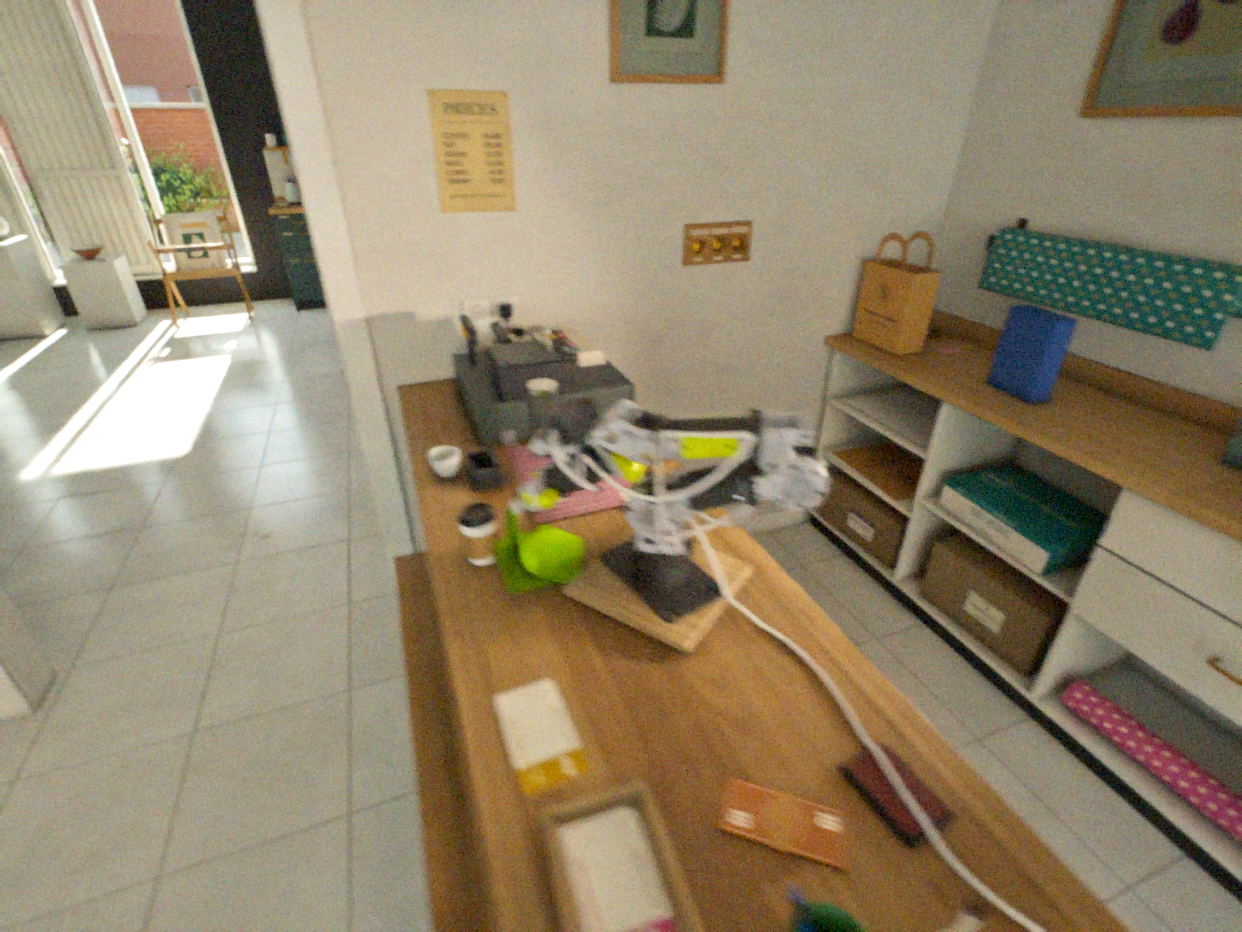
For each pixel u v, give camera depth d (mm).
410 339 1845
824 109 1982
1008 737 1868
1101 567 1583
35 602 2390
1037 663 1921
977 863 680
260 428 3723
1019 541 1829
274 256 6184
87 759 1805
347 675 2076
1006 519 1860
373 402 1873
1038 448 2138
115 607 2365
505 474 1419
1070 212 1928
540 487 989
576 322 2010
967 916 535
